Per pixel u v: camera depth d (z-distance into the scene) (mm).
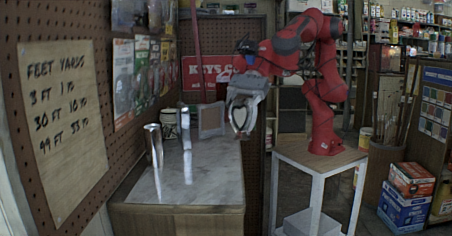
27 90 341
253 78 937
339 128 4322
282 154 1480
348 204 2198
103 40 600
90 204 525
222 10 3131
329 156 1404
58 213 404
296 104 3127
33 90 356
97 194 561
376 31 3671
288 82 3070
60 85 430
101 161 588
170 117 1087
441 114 1607
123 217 655
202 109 1090
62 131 436
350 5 3749
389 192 1858
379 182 2030
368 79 3806
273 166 1567
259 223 1810
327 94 1338
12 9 295
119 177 691
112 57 656
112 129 659
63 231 415
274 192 1603
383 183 1951
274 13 3125
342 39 5167
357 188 1472
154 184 748
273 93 3376
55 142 413
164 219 656
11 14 294
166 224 659
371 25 4912
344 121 4200
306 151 1484
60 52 425
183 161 908
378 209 2002
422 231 1719
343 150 1476
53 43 402
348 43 3908
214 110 1122
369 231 1816
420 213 1690
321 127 1400
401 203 1693
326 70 1318
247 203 1790
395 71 3574
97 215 596
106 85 625
